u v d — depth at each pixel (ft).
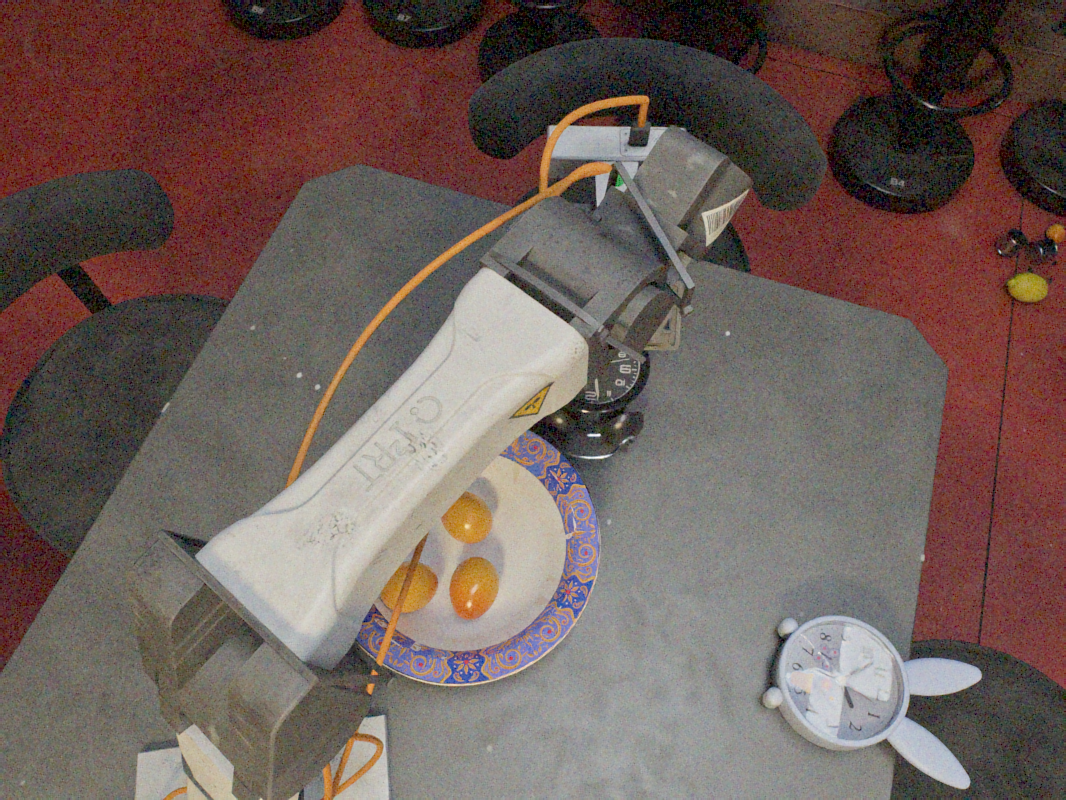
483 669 2.243
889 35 7.962
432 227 3.169
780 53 8.380
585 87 3.763
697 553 2.593
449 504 1.240
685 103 3.787
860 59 8.288
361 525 1.093
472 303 1.219
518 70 3.683
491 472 2.629
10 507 6.121
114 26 8.481
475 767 2.309
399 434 1.138
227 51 8.328
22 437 3.594
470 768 2.308
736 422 2.802
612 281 1.224
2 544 5.993
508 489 2.630
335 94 8.068
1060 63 7.630
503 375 1.172
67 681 2.404
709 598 2.529
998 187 7.600
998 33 7.685
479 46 8.391
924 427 2.799
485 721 2.364
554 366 1.184
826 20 8.044
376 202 3.222
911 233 7.350
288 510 1.104
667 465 2.728
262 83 8.128
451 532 2.495
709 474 2.715
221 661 1.203
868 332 2.969
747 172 3.740
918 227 7.381
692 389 2.858
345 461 1.131
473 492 2.648
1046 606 5.850
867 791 2.289
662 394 2.848
